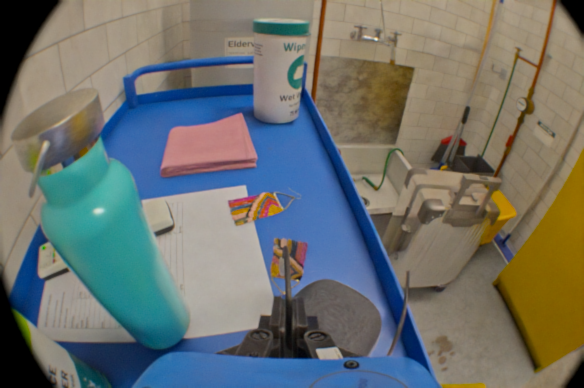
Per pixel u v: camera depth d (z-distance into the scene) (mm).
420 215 905
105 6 382
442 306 1191
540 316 895
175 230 321
